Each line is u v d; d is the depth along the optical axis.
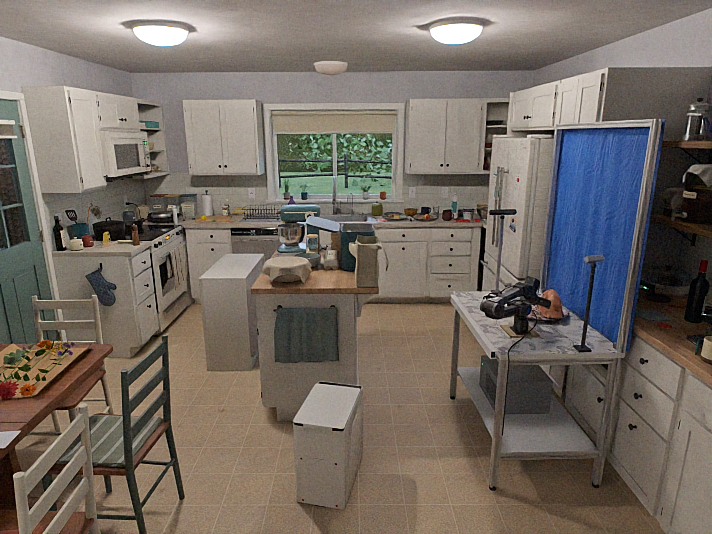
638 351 2.268
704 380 1.815
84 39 3.345
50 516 1.737
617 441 2.465
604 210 2.451
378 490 2.482
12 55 3.340
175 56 4.080
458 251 4.984
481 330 2.549
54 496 1.471
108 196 4.634
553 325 2.603
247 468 2.651
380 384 3.535
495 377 2.745
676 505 2.017
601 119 2.652
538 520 2.284
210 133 4.964
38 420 1.927
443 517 2.304
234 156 5.025
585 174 2.634
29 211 3.515
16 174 3.398
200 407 3.248
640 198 2.101
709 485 1.830
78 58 4.147
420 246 4.971
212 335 3.667
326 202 5.431
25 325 3.474
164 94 5.170
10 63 3.320
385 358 3.946
